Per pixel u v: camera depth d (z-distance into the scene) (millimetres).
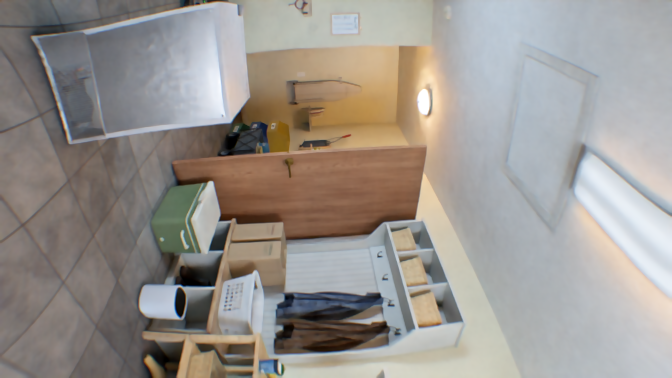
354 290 2704
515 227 2141
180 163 2580
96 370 1294
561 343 1556
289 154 2638
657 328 987
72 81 1146
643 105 1009
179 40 1152
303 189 2869
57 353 1095
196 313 2350
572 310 1492
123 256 1742
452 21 2840
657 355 991
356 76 5126
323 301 2417
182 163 2582
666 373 970
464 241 3056
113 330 1500
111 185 1676
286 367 2136
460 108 2941
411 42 3478
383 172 2834
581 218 1454
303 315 2408
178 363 2035
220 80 1246
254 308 2449
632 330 1085
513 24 1873
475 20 2391
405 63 4655
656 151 974
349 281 2786
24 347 976
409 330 2252
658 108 951
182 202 2337
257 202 2911
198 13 1115
